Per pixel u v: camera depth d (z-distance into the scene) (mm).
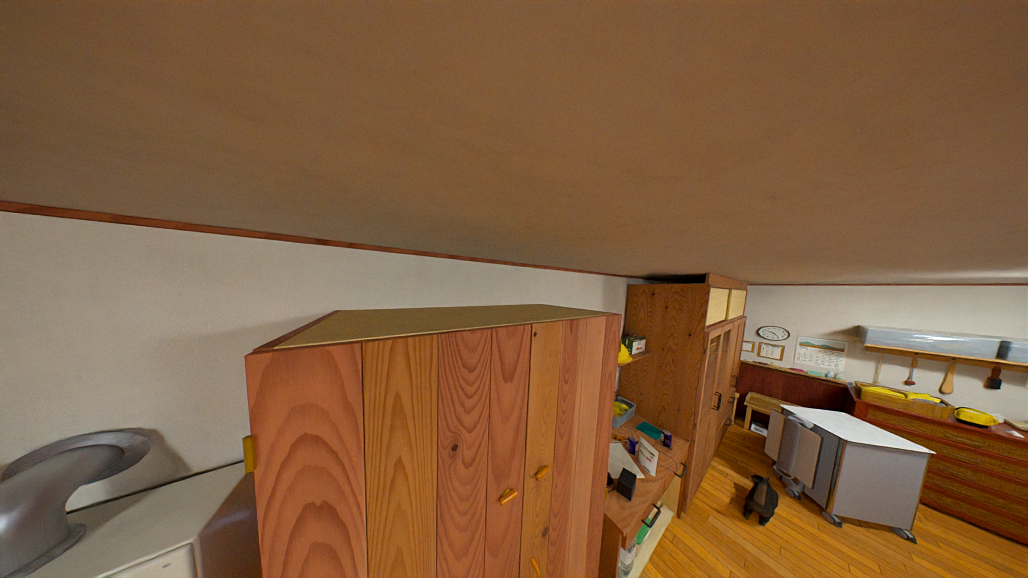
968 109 137
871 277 1301
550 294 1178
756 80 122
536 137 173
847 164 198
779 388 2351
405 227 451
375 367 306
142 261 438
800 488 1551
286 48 112
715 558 1197
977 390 1562
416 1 92
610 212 334
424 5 93
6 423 376
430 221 404
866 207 291
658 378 1498
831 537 1317
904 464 1294
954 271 927
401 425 335
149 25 103
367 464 312
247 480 503
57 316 393
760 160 195
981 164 193
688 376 1347
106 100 148
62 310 395
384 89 134
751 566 1166
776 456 1671
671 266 1008
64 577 317
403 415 335
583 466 683
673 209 316
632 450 1217
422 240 575
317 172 236
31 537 325
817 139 167
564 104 141
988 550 1269
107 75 129
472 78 125
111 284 420
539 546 585
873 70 115
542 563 602
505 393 456
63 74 129
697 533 1320
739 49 107
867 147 175
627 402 1696
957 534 1351
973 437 1395
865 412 1709
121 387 438
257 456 244
